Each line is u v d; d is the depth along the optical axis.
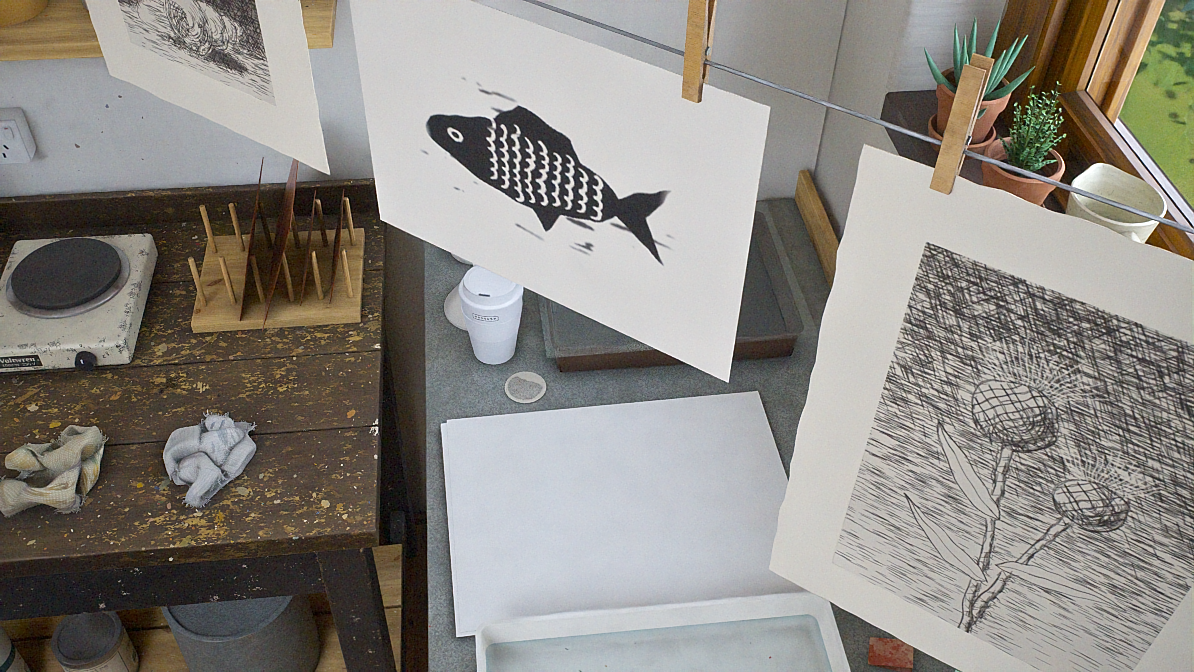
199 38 0.838
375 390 1.552
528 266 0.777
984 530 0.679
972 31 1.385
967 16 1.493
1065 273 0.545
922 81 1.557
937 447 0.661
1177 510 0.590
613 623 1.285
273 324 1.630
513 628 1.269
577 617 1.271
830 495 0.740
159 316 1.649
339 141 1.776
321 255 1.727
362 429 1.501
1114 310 0.542
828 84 1.809
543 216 0.737
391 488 2.212
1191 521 0.589
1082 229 0.526
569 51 0.640
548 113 0.679
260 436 1.489
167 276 1.712
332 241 1.752
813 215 1.829
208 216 1.801
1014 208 0.540
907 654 1.298
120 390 1.542
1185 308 0.521
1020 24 1.445
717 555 1.393
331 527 1.387
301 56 0.782
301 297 1.639
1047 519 0.645
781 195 1.959
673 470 1.488
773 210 1.910
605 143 0.667
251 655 1.804
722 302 0.690
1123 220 1.177
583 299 0.765
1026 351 0.585
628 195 0.682
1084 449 0.601
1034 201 1.290
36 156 1.732
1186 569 0.610
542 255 0.762
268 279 1.685
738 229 0.648
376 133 0.785
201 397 1.536
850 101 1.727
